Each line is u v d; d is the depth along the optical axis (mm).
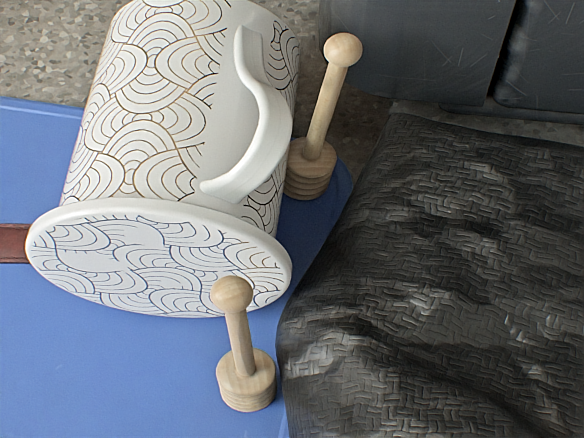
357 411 369
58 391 427
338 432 369
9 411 423
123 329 438
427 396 365
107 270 406
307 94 494
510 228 418
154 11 425
